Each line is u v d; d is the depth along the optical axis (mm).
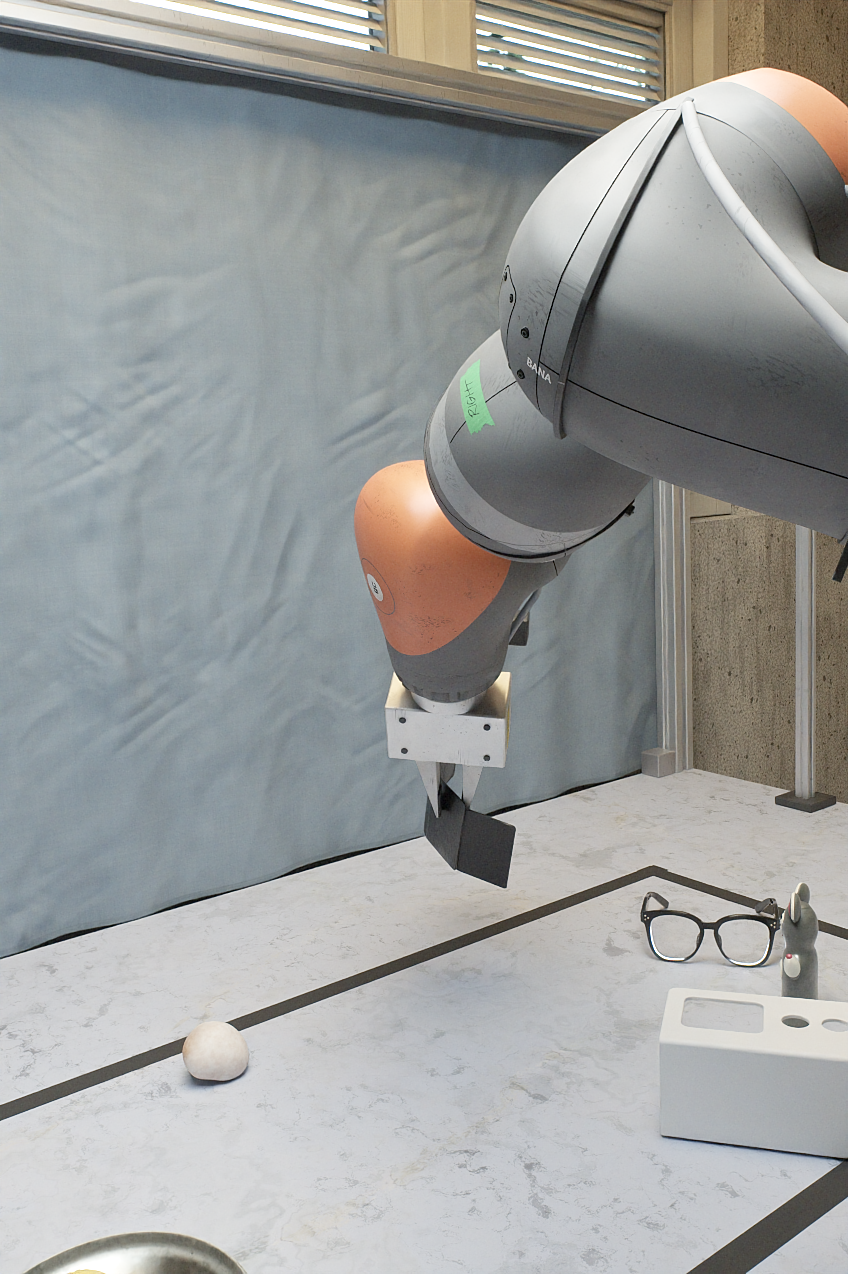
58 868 1272
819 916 1237
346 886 1389
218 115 1301
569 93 1546
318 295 1400
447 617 877
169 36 1206
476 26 1729
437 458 722
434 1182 813
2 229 1170
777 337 455
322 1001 1095
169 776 1338
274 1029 1045
